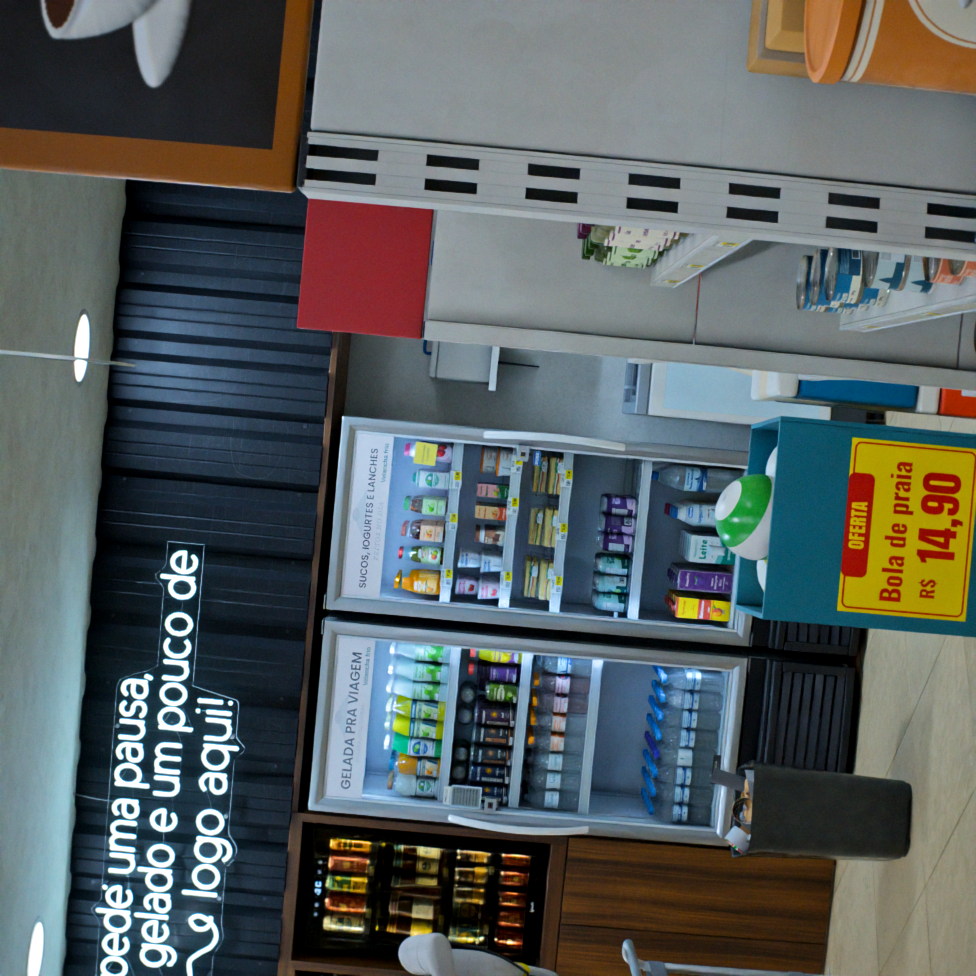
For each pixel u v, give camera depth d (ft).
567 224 9.975
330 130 3.155
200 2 3.154
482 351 23.783
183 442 22.489
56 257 19.177
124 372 22.464
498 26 3.148
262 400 22.477
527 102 3.153
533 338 9.933
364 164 3.149
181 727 22.457
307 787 23.972
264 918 22.726
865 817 19.289
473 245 9.977
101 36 3.156
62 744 21.671
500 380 24.592
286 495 22.656
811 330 10.005
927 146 3.160
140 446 22.489
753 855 19.790
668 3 3.148
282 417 22.567
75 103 3.160
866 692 22.083
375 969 22.771
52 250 18.971
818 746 22.310
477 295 9.987
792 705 22.308
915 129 3.159
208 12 3.155
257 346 22.542
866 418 23.565
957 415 14.661
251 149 3.167
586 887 22.746
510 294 9.988
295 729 22.631
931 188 3.165
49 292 19.020
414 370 24.580
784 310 10.000
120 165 3.166
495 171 3.152
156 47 3.157
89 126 3.162
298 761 22.693
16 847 19.708
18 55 3.156
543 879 23.753
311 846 24.632
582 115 3.155
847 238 3.159
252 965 22.882
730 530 15.130
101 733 22.621
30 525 19.138
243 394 22.477
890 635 21.121
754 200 3.155
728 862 22.744
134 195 22.424
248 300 22.427
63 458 20.410
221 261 22.406
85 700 22.605
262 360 22.591
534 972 15.406
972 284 7.188
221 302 22.425
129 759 22.456
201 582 22.551
